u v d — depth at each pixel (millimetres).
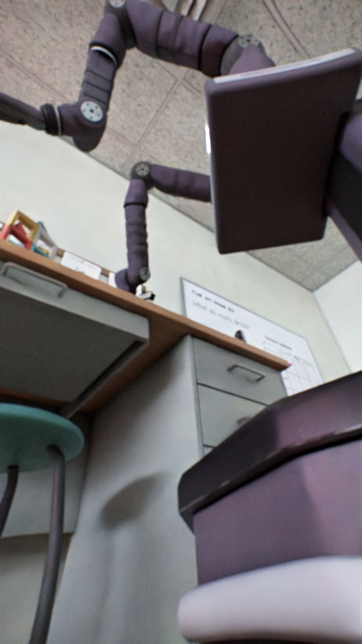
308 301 3872
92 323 766
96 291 792
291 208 882
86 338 825
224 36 816
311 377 2739
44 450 704
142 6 860
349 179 730
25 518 965
